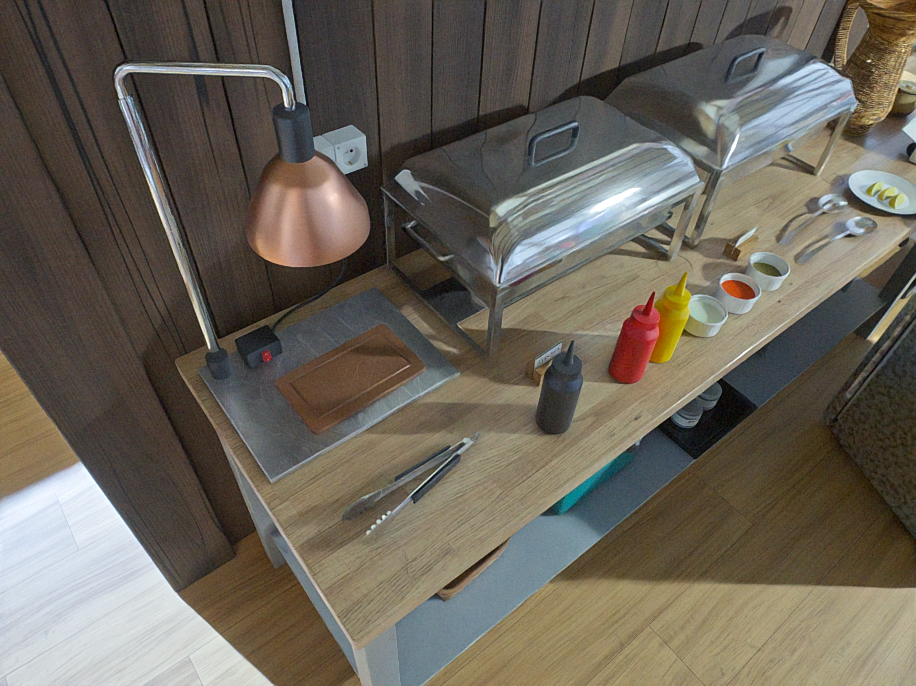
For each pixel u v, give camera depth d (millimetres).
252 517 1695
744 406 2080
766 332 1390
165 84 1000
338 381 1211
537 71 1499
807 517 2057
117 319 1150
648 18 1637
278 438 1135
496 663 1719
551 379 1099
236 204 1209
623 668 1727
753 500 2089
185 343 1334
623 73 1710
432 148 1439
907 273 2367
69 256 1026
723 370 1319
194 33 981
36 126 925
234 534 1873
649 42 1699
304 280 1436
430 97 1345
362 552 1015
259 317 1418
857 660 1770
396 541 1030
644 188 1274
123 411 1285
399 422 1185
